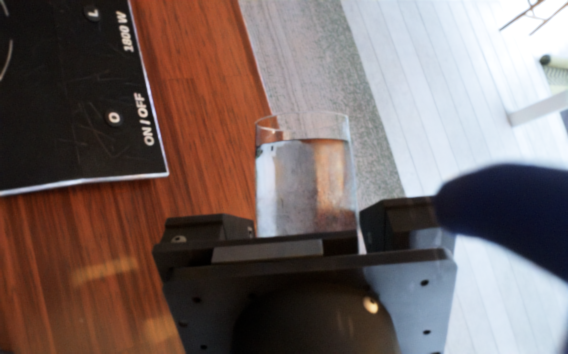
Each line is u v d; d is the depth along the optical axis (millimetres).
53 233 396
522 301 2086
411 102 2077
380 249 189
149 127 427
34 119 355
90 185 424
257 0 1776
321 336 124
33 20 376
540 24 2789
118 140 397
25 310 369
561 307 2237
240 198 499
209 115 509
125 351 398
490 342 1900
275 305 139
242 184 505
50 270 387
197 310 151
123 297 411
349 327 128
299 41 1823
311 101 1766
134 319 410
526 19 2950
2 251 372
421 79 2164
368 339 127
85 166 366
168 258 160
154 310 421
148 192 450
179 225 175
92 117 385
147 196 448
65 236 401
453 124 2191
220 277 142
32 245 385
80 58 394
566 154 2700
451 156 2113
